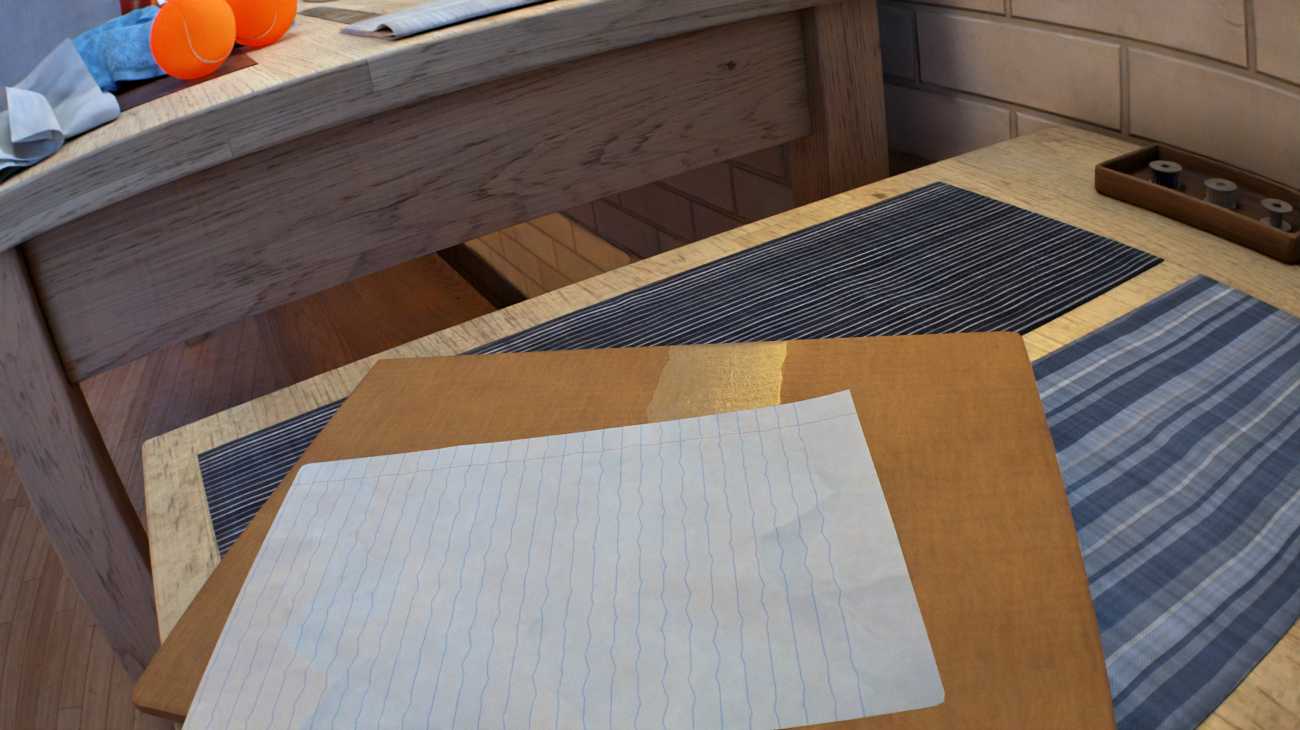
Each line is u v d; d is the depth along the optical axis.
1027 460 0.304
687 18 0.611
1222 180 0.467
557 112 0.646
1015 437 0.316
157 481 0.380
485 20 0.567
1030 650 0.233
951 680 0.230
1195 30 0.510
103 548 0.571
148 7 0.782
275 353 1.809
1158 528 0.268
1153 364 0.348
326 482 0.353
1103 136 0.597
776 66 0.714
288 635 0.278
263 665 0.267
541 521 0.315
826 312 0.426
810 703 0.232
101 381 2.333
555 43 0.576
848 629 0.252
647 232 1.358
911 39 0.756
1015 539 0.272
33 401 0.516
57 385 0.522
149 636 0.608
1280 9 0.438
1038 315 0.396
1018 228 0.478
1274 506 0.263
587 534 0.306
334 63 0.523
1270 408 0.308
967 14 0.689
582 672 0.253
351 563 0.307
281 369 1.741
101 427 2.093
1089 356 0.361
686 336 0.425
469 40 0.550
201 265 0.566
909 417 0.337
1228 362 0.340
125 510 0.594
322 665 0.265
